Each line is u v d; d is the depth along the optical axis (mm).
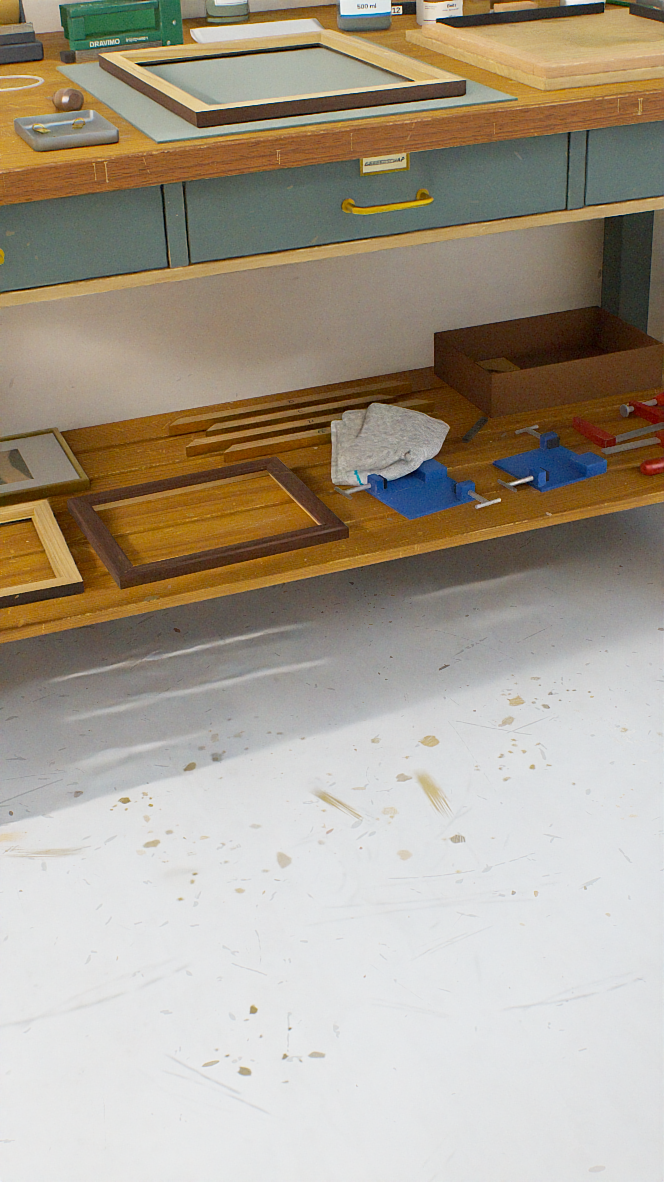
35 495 2489
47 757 2315
